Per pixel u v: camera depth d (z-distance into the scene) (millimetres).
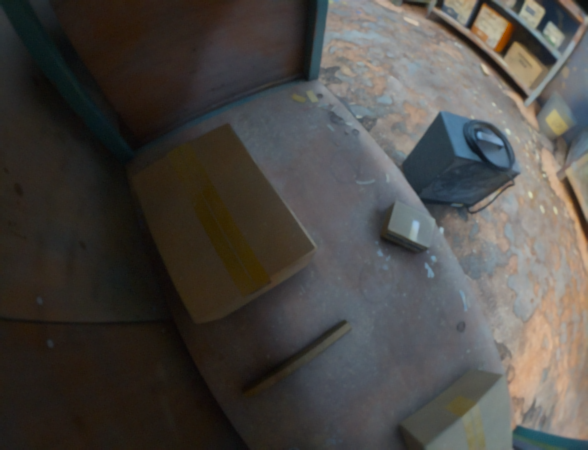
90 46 314
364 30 1173
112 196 598
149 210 385
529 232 718
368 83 971
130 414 244
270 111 658
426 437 278
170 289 494
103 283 387
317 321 472
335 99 677
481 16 941
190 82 560
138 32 359
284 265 354
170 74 505
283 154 606
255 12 453
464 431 254
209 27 440
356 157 604
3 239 171
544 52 742
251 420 397
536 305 604
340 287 495
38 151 297
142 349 396
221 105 681
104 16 277
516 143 895
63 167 381
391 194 568
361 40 1119
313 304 484
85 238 389
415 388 407
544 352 516
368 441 367
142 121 580
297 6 477
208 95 632
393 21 1267
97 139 611
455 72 1071
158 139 646
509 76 1175
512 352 552
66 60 460
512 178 473
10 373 99
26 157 257
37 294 205
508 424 232
